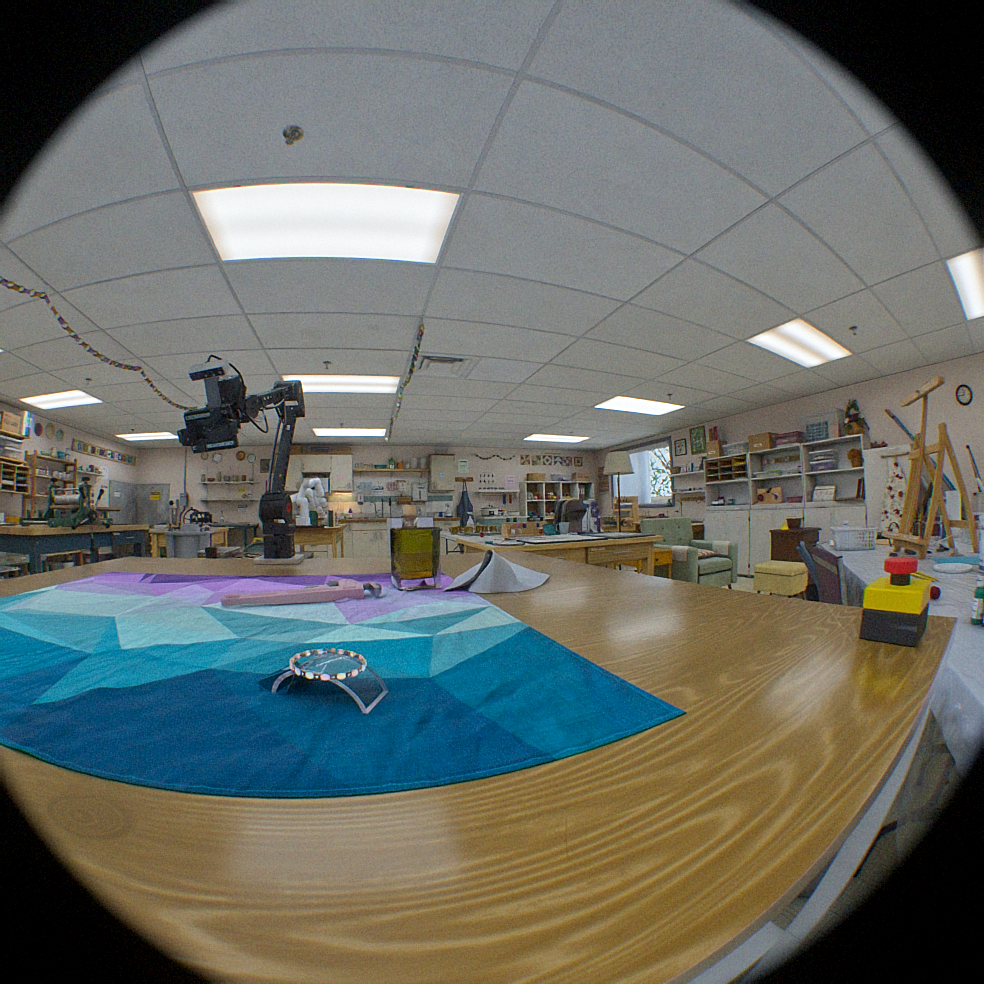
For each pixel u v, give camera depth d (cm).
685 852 10.0
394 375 363.4
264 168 102.4
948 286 102.2
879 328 185.6
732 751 16.3
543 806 14.8
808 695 19.6
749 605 45.6
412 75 73.4
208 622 42.0
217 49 43.1
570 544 225.8
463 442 742.7
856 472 316.5
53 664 19.3
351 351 298.9
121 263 126.0
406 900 8.9
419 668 33.3
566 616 50.5
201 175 94.5
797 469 387.3
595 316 248.9
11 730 8.9
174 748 15.5
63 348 180.0
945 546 101.7
